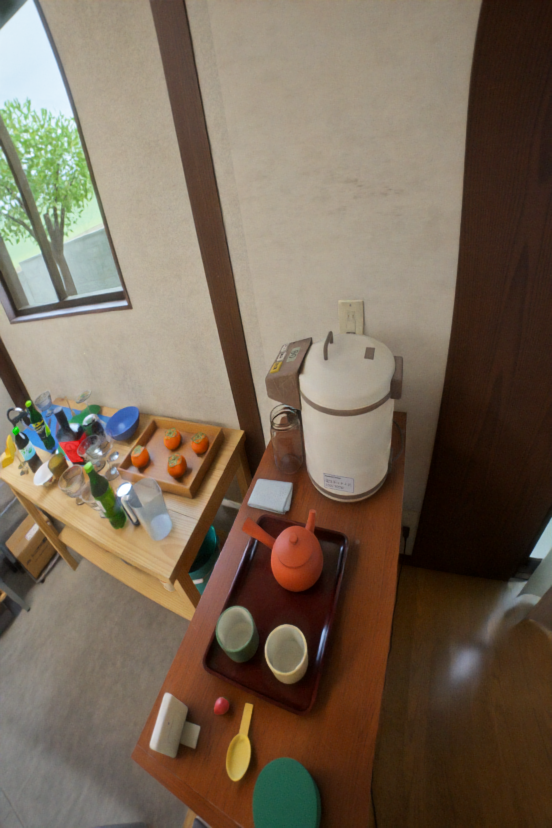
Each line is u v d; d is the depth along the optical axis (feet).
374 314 2.638
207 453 3.589
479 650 3.157
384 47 1.645
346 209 2.291
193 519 3.151
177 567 2.833
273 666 1.538
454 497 3.237
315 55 1.802
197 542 3.296
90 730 3.865
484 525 3.266
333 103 1.930
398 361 1.995
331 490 2.266
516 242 1.874
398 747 2.716
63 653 4.738
